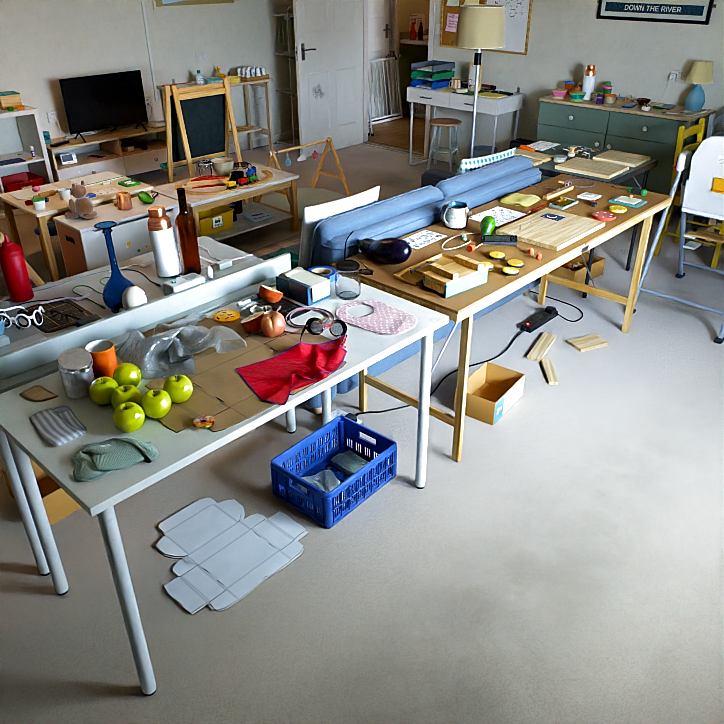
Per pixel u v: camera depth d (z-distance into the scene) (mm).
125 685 1985
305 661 2051
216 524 2533
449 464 2843
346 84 7224
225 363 2081
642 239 3565
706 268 4298
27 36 5563
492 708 1921
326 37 6816
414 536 2491
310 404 3048
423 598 2251
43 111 5846
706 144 3623
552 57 5874
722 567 2361
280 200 5870
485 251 2870
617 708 1920
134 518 2574
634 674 2011
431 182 4347
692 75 5016
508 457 2881
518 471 2803
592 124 5399
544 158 4189
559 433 3025
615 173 3911
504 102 5965
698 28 5051
